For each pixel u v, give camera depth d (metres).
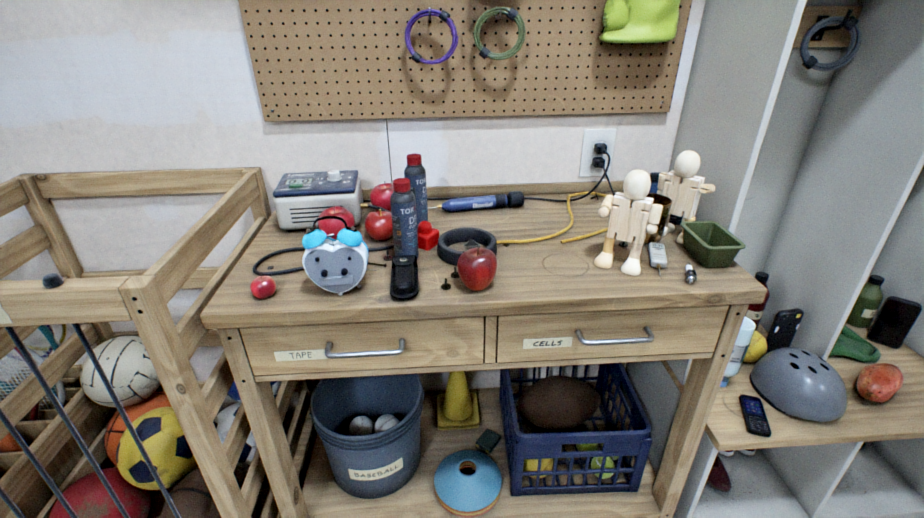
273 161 1.216
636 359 0.974
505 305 0.853
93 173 1.179
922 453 1.372
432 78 1.120
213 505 1.133
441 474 1.312
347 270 0.837
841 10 1.101
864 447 1.516
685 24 1.099
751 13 0.937
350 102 1.135
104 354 1.288
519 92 1.150
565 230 1.088
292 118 1.144
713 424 1.156
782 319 1.296
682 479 1.186
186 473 1.231
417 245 0.970
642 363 1.518
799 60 1.167
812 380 1.138
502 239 1.062
